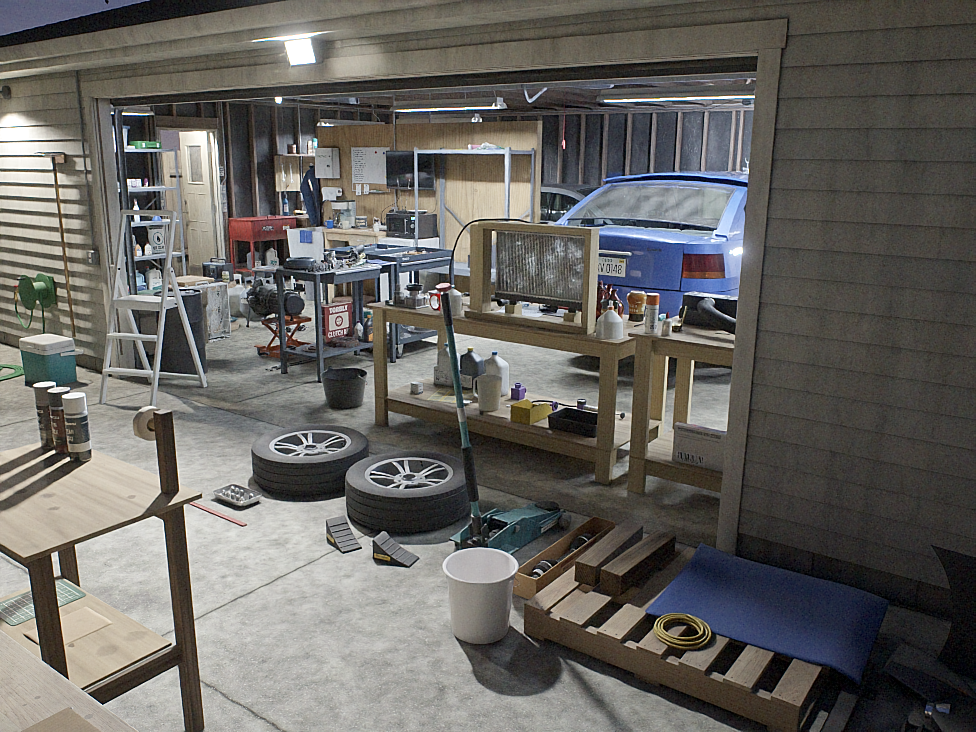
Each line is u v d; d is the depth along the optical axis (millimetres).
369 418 5557
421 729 2525
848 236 3107
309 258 6480
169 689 2696
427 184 9183
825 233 3154
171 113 10278
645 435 4263
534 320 4593
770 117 3178
